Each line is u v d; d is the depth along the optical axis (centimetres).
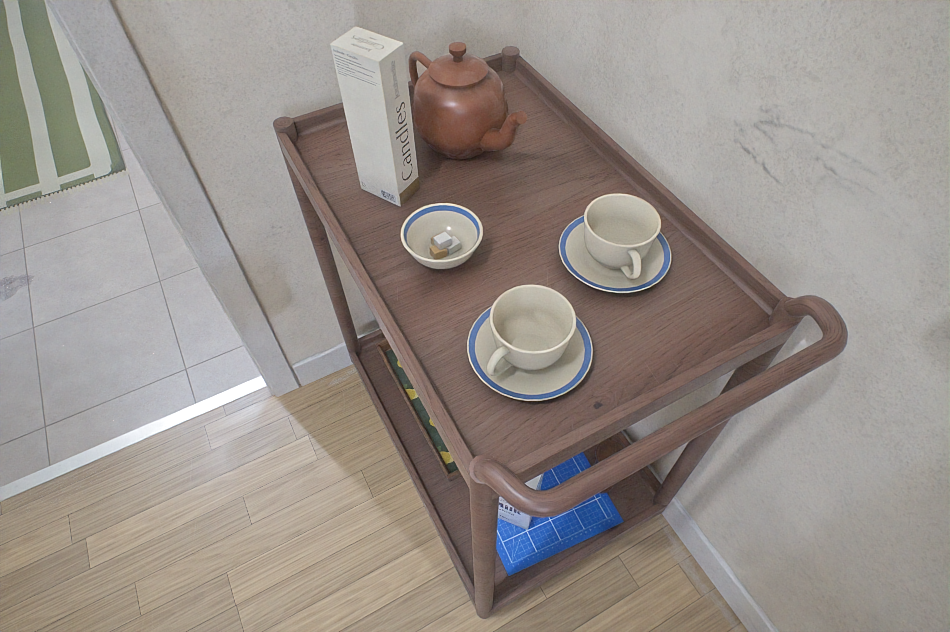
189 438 138.6
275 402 143.8
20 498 130.8
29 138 207.3
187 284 166.6
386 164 75.8
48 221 182.9
